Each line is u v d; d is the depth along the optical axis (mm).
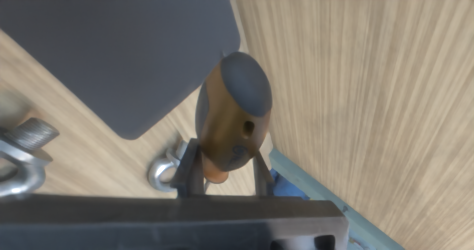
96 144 246
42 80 208
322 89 328
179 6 258
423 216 397
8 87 199
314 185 514
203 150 129
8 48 193
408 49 233
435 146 290
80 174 246
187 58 282
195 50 286
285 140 475
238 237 79
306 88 344
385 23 229
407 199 390
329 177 479
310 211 96
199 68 298
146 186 302
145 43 245
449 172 306
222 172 152
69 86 217
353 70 281
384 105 290
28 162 201
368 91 289
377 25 234
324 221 95
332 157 425
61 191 241
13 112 204
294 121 415
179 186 85
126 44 234
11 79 198
